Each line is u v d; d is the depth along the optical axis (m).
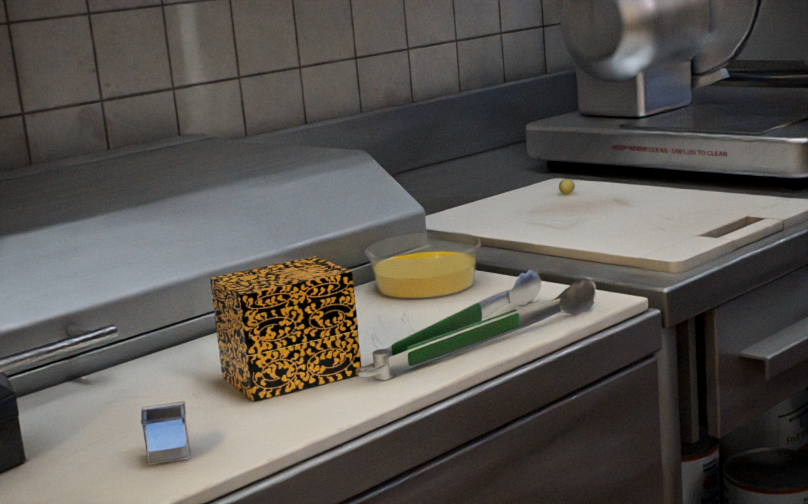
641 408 1.182
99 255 1.155
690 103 1.883
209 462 0.881
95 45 1.577
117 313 1.123
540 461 1.085
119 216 1.204
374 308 1.221
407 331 1.139
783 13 1.734
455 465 1.010
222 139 1.726
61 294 1.102
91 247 1.159
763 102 1.826
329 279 1.004
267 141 1.747
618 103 1.794
